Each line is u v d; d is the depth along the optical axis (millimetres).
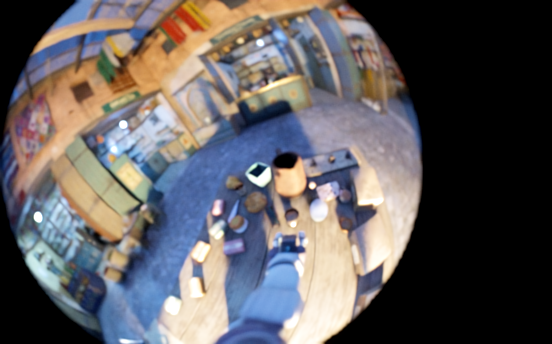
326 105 1838
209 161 2990
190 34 1942
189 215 1846
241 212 508
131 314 470
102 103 1789
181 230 1655
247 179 653
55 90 682
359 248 82
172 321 164
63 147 1070
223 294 244
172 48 2439
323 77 2028
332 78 1577
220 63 2946
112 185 1753
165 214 2129
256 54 3226
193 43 2134
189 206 2030
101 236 2377
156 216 2333
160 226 1984
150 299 749
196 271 365
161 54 2515
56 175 891
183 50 2376
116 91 2003
